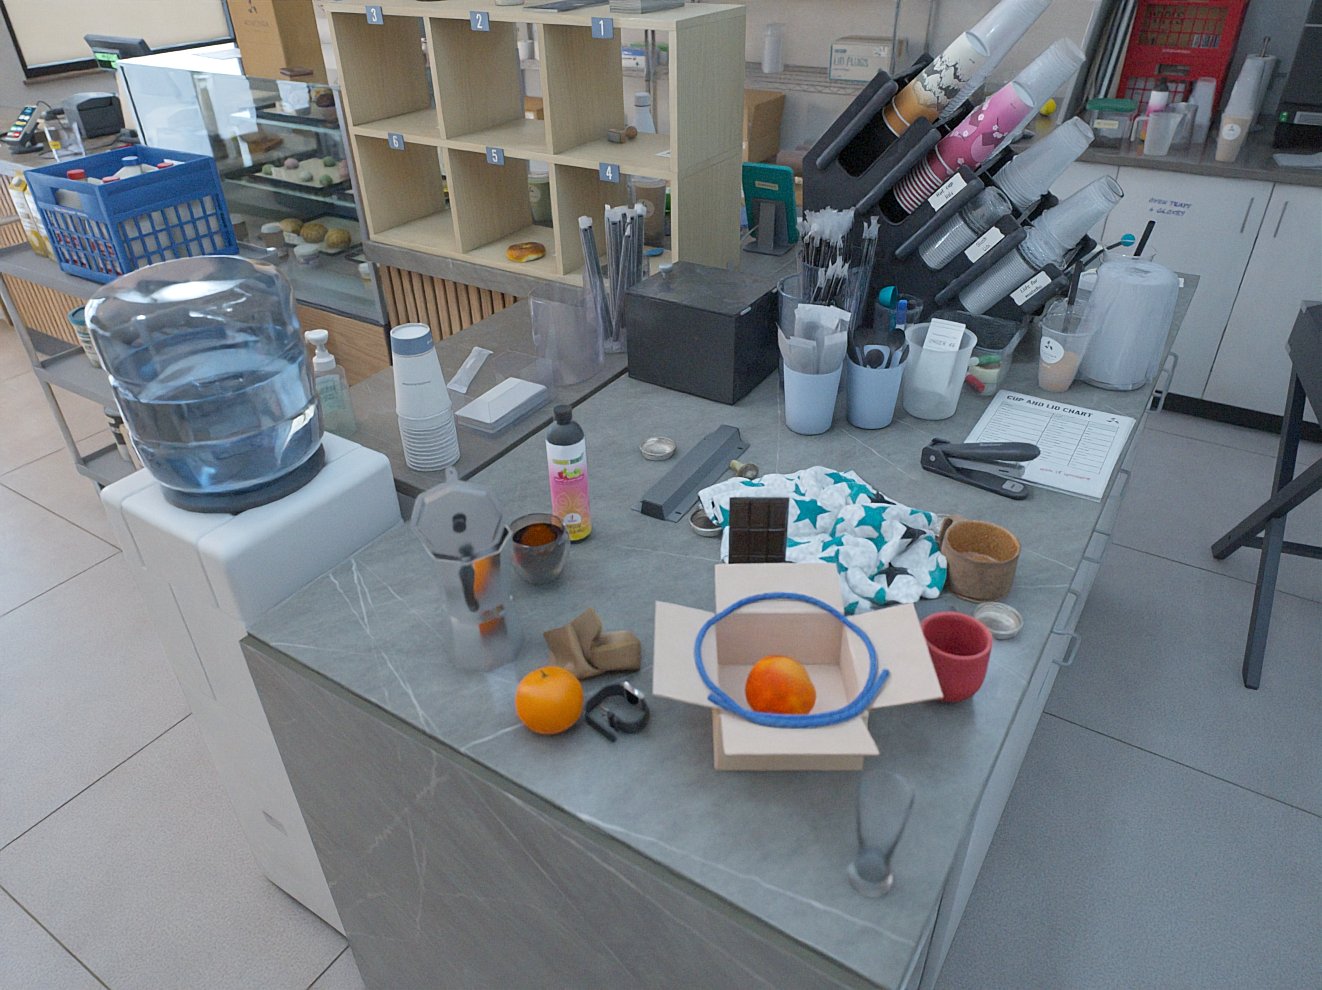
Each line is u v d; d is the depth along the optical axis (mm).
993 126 1623
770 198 2304
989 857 1911
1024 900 1829
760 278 1713
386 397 1757
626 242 1770
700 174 1978
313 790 1297
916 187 1738
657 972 978
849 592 1174
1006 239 1667
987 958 1732
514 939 1152
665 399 1700
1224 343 3210
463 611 1076
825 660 1101
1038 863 1896
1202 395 3349
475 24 1994
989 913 1807
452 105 2189
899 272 1817
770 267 2274
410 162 2545
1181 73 3320
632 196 2747
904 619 1027
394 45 2391
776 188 2270
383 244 2498
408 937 1376
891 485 1439
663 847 906
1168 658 2383
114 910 1859
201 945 1792
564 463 1251
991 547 1249
